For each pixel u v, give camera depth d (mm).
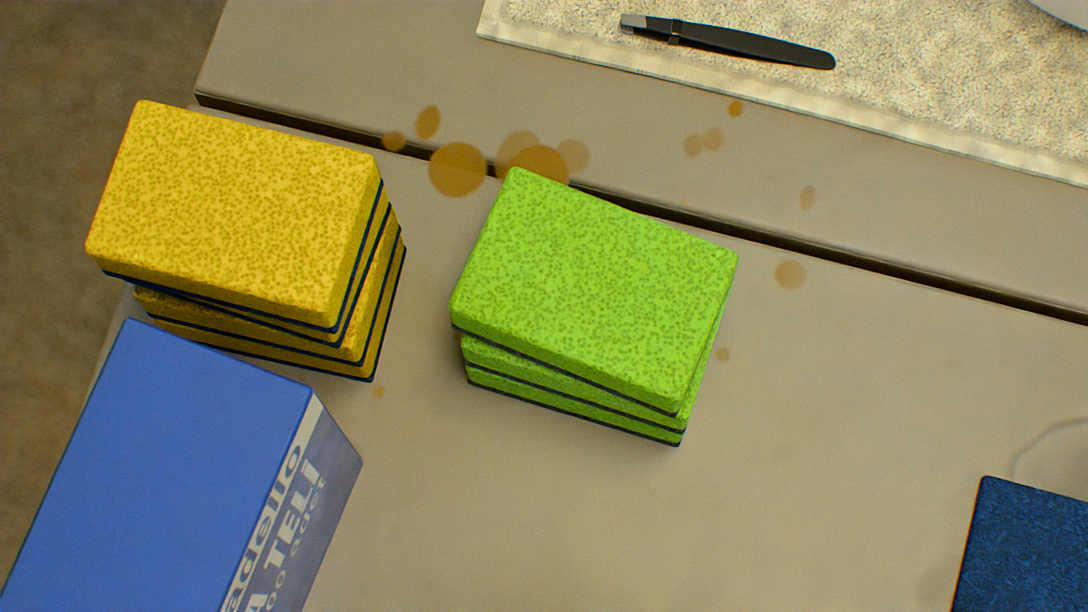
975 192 664
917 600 617
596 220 570
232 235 541
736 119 676
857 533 626
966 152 665
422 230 666
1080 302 650
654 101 680
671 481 634
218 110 685
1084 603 609
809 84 674
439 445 640
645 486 633
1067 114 669
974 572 614
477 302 563
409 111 681
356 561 628
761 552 625
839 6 685
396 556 628
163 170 548
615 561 625
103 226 543
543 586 623
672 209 670
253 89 686
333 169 546
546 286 564
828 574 621
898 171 668
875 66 676
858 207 664
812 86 674
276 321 578
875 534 625
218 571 498
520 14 687
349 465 612
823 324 650
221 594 496
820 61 675
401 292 659
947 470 632
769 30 682
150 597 497
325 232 540
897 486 630
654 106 679
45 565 500
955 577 620
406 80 686
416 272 661
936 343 647
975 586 612
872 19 682
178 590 497
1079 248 656
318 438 545
